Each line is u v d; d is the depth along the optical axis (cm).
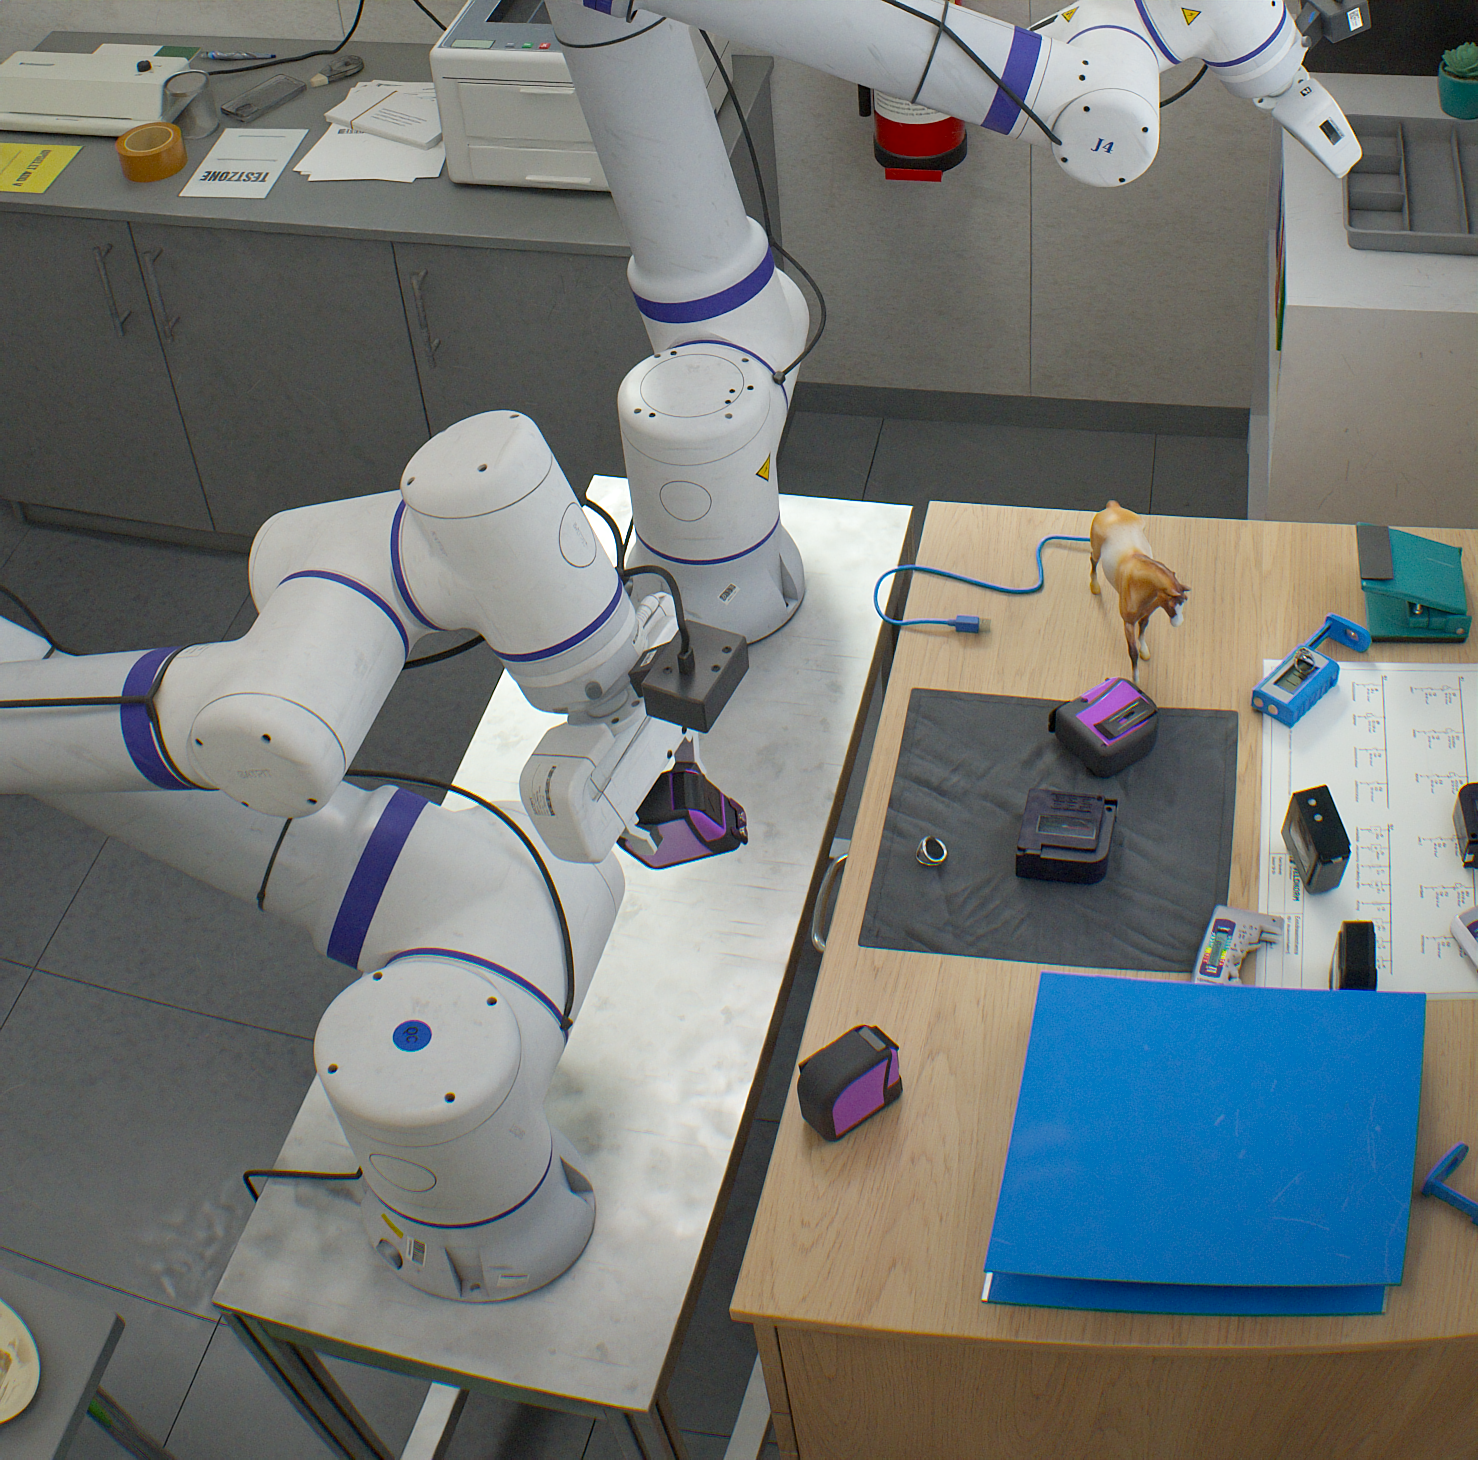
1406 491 247.6
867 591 215.1
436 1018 135.7
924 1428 139.9
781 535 212.2
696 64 206.0
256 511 329.1
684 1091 158.9
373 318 301.8
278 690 117.6
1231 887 163.0
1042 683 187.9
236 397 316.8
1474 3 277.2
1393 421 242.8
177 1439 184.5
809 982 253.2
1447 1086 140.2
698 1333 203.8
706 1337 203.2
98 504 338.0
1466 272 240.2
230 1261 142.1
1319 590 195.2
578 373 298.2
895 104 311.3
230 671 120.0
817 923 173.3
